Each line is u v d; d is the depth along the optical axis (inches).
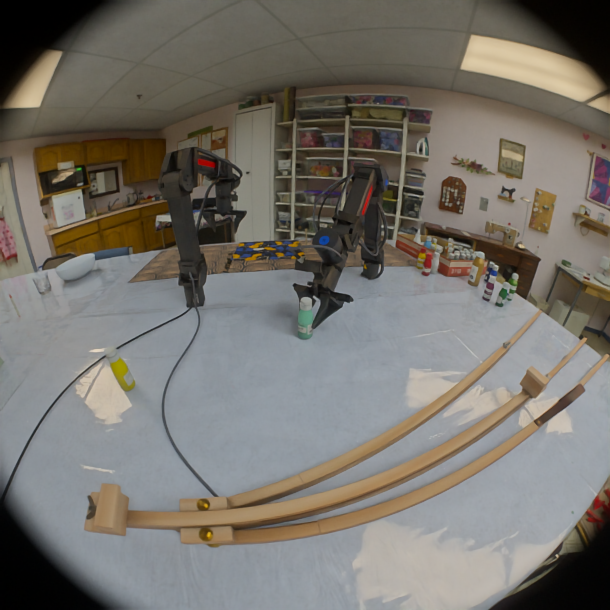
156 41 32.59
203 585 5.27
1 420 8.15
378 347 21.74
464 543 6.72
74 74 30.73
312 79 74.54
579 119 38.03
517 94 45.28
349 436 13.72
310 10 30.15
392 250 50.17
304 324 21.58
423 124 66.88
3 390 10.42
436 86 62.86
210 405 15.21
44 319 21.45
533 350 20.37
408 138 80.46
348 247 22.30
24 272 72.01
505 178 70.21
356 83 75.61
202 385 16.75
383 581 5.86
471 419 13.98
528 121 53.58
